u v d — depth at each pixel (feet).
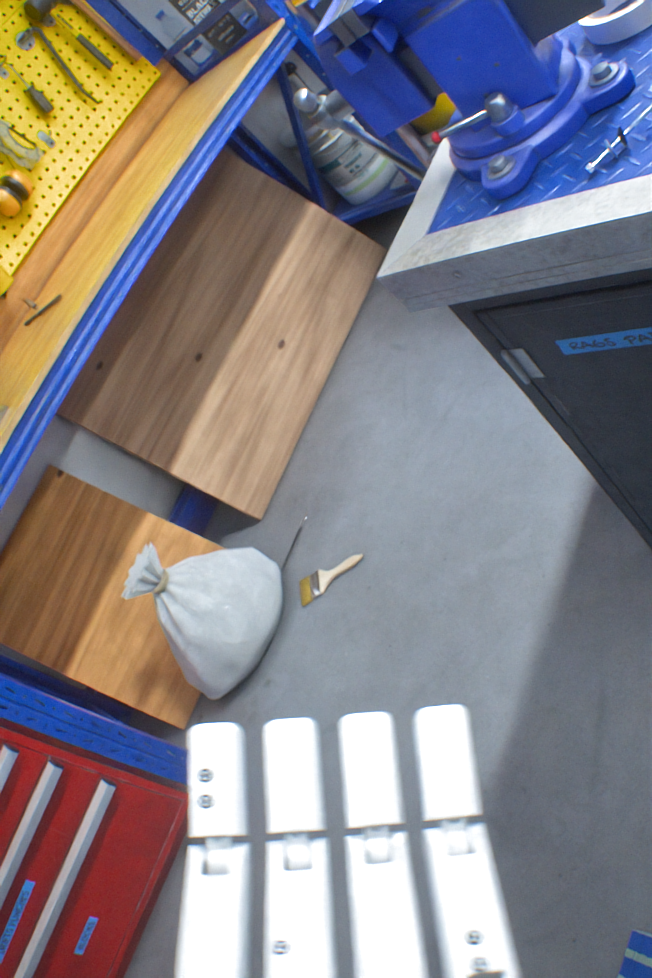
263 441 7.691
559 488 5.215
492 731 4.557
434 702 4.977
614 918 3.446
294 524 7.134
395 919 0.500
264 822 5.397
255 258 8.040
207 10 6.924
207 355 7.622
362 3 1.803
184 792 5.773
